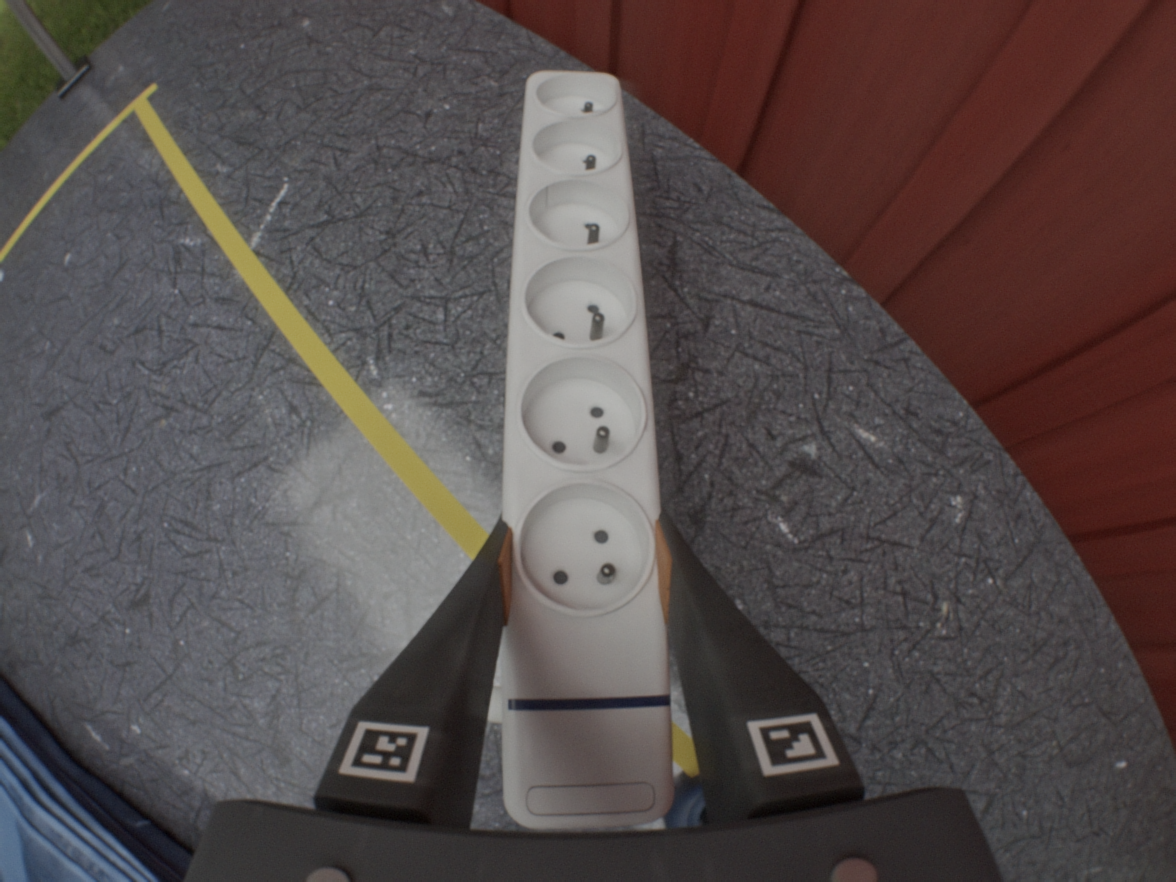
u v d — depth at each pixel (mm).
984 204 296
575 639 167
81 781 252
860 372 346
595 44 460
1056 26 154
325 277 357
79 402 339
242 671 304
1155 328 217
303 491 328
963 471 333
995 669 306
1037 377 339
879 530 325
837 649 311
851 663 309
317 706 301
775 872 54
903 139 314
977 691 303
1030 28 168
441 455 333
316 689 304
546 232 241
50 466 328
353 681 305
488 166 374
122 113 406
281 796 288
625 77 492
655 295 354
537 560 189
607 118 257
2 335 353
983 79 219
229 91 401
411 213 366
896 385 344
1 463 328
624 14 416
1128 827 267
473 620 123
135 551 317
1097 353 273
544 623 169
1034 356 342
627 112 386
